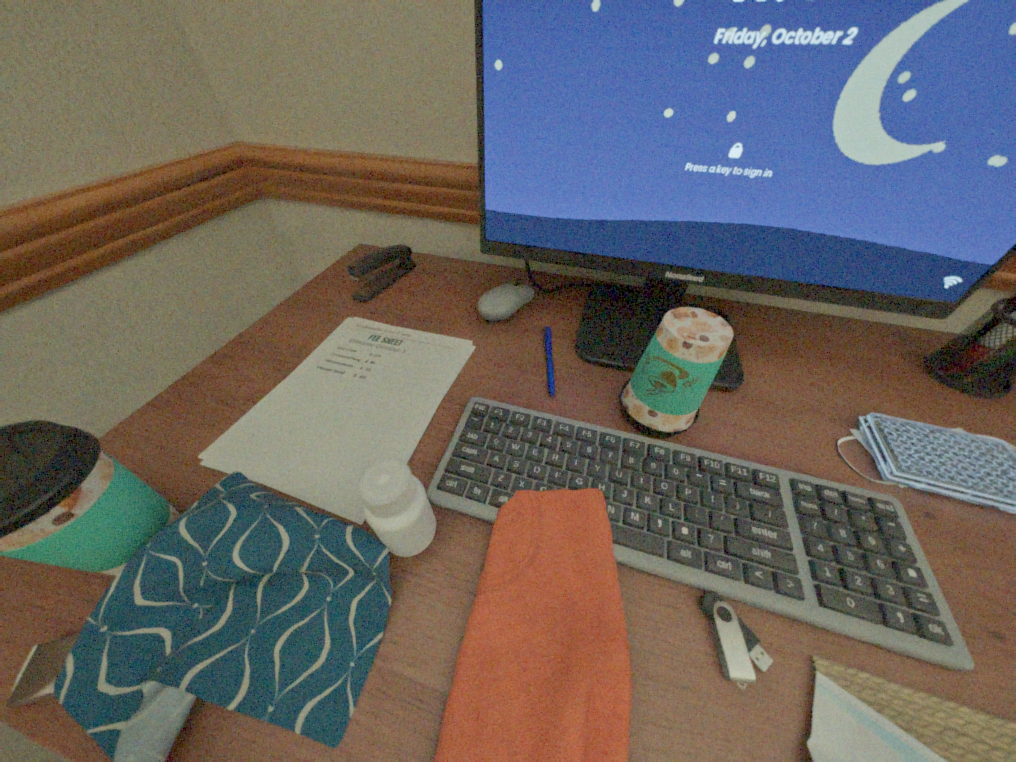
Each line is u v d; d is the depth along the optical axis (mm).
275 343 518
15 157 444
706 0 281
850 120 300
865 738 230
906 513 340
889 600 273
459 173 573
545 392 449
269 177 695
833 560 291
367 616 278
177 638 270
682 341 317
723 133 329
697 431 407
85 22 475
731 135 328
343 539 280
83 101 488
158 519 305
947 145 293
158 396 445
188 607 282
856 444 394
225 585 292
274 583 294
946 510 342
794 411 427
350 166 617
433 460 380
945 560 310
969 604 287
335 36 518
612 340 504
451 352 500
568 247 441
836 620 268
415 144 590
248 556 269
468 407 408
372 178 627
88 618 257
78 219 486
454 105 534
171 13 556
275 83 590
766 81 300
